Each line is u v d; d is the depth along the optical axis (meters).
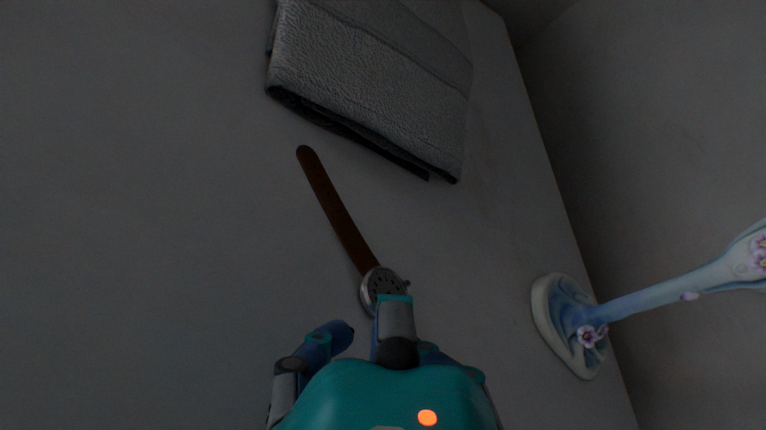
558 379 0.414
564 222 0.551
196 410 0.223
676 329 0.536
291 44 0.336
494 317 0.394
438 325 0.348
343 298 0.303
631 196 0.604
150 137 0.266
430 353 0.233
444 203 0.418
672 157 0.576
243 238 0.276
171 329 0.231
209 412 0.226
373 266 0.323
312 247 0.305
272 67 0.328
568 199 0.670
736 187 0.520
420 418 0.140
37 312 0.201
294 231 0.301
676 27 0.604
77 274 0.216
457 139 0.425
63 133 0.238
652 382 0.544
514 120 0.581
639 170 0.603
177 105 0.286
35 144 0.227
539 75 0.752
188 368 0.229
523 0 0.713
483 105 0.545
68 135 0.239
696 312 0.525
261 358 0.253
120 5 0.290
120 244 0.233
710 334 0.511
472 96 0.537
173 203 0.258
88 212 0.230
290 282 0.283
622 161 0.622
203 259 0.256
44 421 0.188
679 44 0.597
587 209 0.645
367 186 0.363
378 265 0.326
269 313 0.267
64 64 0.253
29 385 0.189
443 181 0.431
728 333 0.499
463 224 0.423
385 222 0.359
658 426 0.531
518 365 0.388
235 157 0.297
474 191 0.457
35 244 0.210
